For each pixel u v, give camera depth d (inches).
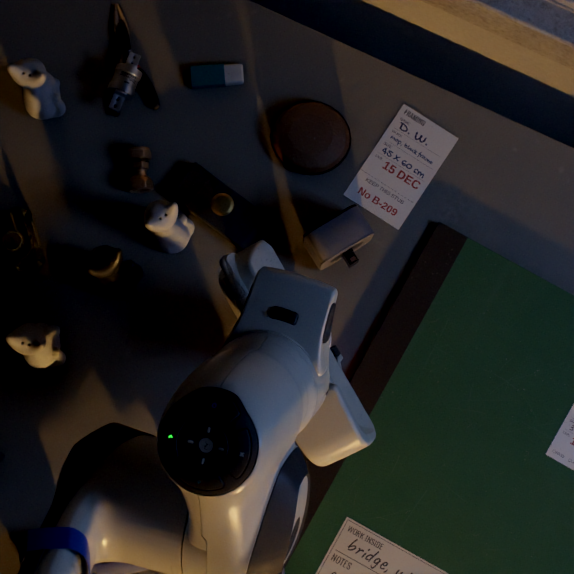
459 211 48.44
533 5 41.87
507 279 47.76
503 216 48.44
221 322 47.82
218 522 30.96
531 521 46.67
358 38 54.72
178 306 47.88
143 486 32.36
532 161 48.72
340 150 47.84
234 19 49.28
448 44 50.29
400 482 46.79
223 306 47.90
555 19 41.82
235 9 49.33
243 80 48.63
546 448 47.00
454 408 47.15
